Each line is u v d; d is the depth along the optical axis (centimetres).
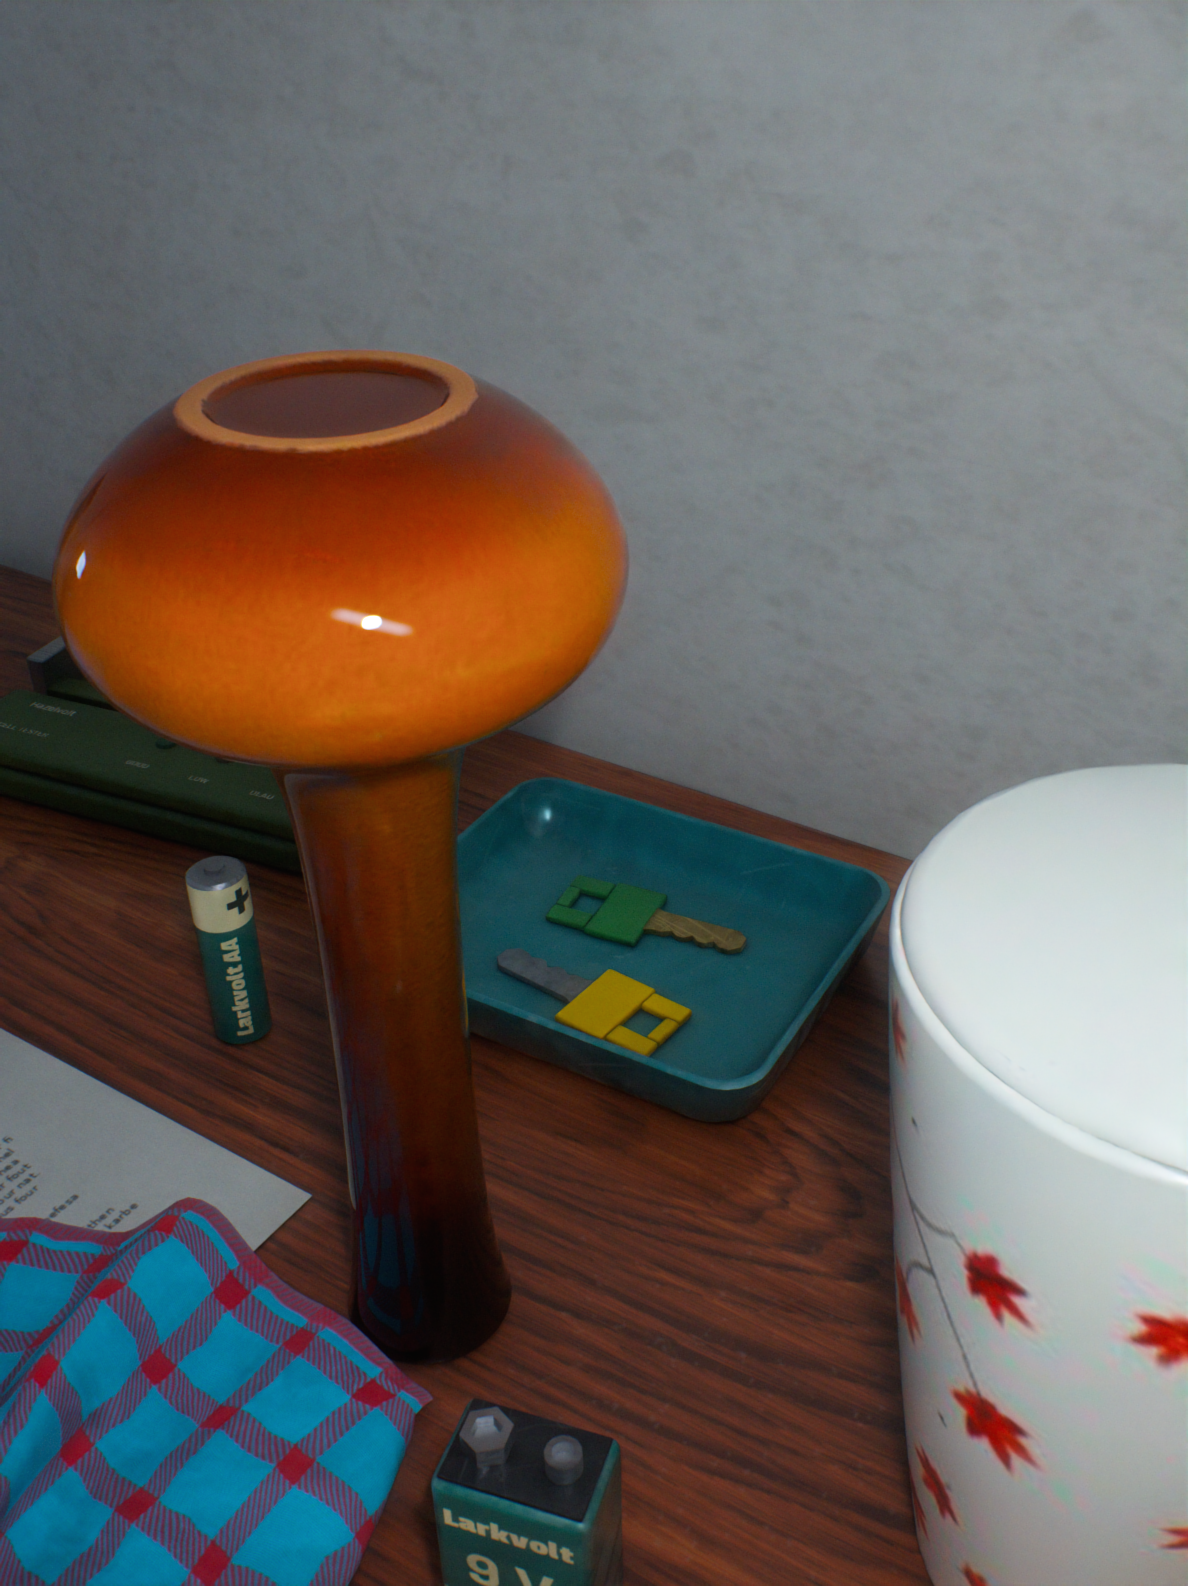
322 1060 38.9
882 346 40.7
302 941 42.9
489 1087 38.0
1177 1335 18.9
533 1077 38.3
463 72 43.8
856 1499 28.8
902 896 21.9
